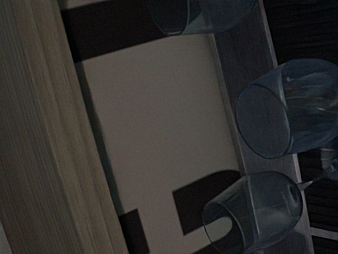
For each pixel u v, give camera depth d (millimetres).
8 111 346
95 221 307
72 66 297
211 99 651
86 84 561
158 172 612
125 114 587
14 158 372
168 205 621
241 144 661
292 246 719
